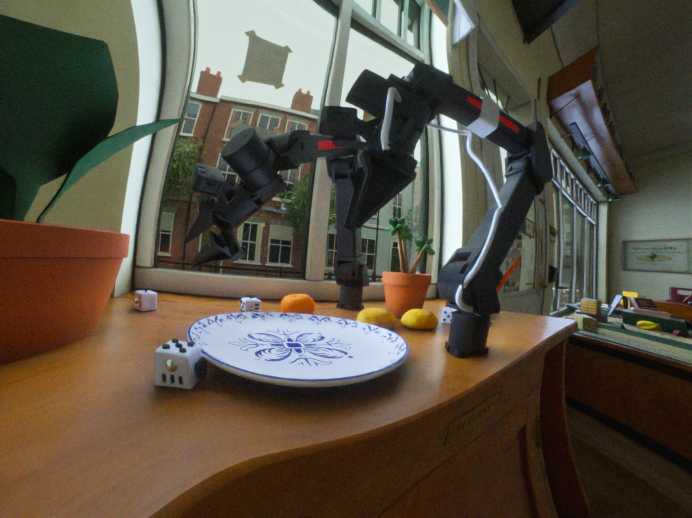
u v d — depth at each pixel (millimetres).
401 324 536
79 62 220
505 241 332
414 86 294
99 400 146
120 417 132
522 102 1759
